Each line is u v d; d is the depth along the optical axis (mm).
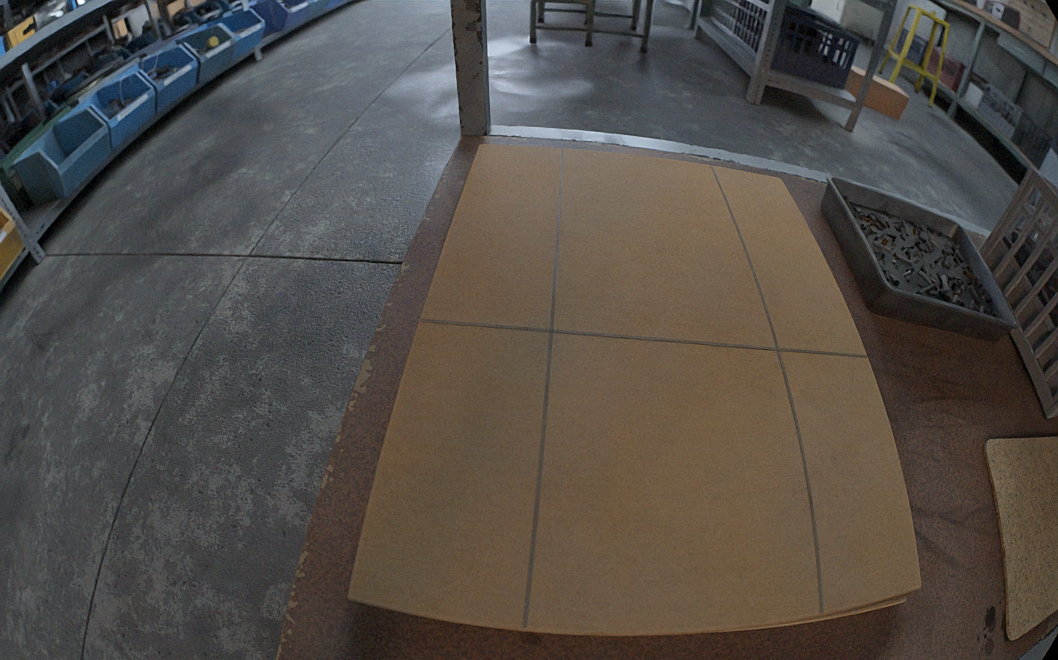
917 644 176
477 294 370
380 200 817
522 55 1401
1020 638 127
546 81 1217
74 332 616
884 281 350
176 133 1207
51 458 440
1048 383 273
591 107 1089
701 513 252
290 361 580
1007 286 362
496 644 224
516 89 1171
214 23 1481
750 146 992
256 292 668
